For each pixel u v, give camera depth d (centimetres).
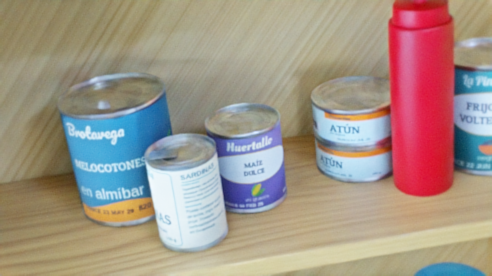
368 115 70.2
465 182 71.1
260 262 63.9
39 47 76.0
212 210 65.0
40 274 65.4
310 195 72.1
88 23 75.6
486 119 69.2
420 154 67.6
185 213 64.0
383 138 71.7
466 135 70.8
